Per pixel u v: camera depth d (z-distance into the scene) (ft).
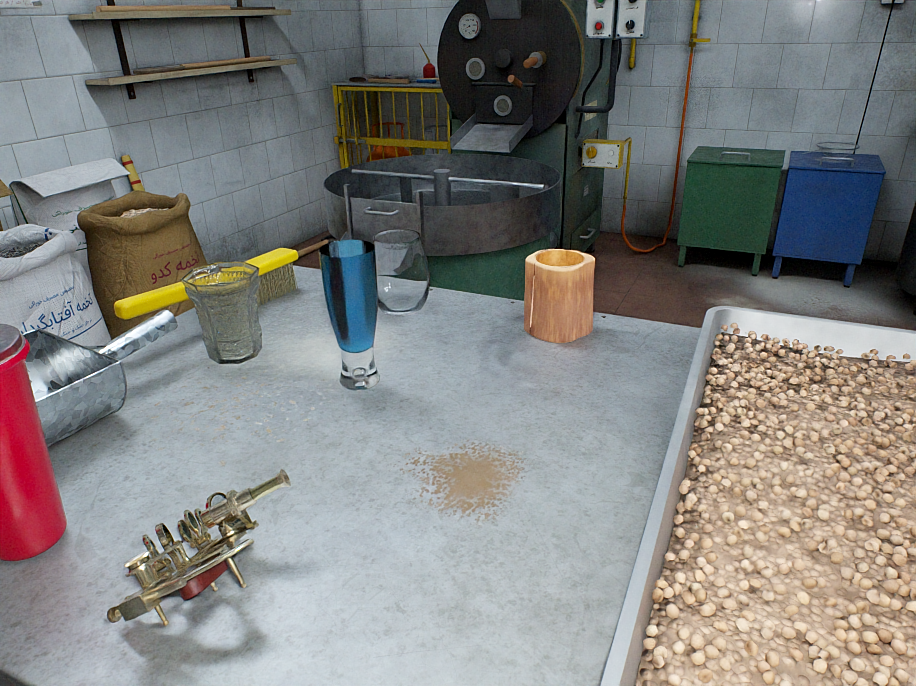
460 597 1.537
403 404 2.304
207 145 10.191
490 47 8.863
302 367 2.567
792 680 1.280
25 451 1.568
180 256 7.172
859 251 9.621
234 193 10.873
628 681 1.229
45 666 1.400
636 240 12.232
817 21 10.009
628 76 11.460
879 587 1.471
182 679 1.364
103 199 7.669
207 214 10.428
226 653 1.417
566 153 9.092
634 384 2.385
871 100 10.123
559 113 8.829
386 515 1.795
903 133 10.121
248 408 2.307
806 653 1.333
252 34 10.633
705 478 1.825
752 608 1.438
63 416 2.011
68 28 7.961
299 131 12.064
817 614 1.426
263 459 2.038
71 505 1.867
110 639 1.457
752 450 1.894
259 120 11.103
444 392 2.369
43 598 1.566
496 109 9.096
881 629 1.354
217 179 10.491
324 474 1.963
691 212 10.407
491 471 1.951
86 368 2.257
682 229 10.574
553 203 7.278
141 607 1.344
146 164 9.266
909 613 1.408
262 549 1.692
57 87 7.963
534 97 8.885
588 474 1.930
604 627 1.452
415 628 1.462
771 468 1.827
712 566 1.549
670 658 1.313
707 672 1.247
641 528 1.725
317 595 1.553
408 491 1.883
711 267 10.866
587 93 9.500
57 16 7.820
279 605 1.529
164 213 6.906
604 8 8.225
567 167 9.231
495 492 1.869
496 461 1.998
